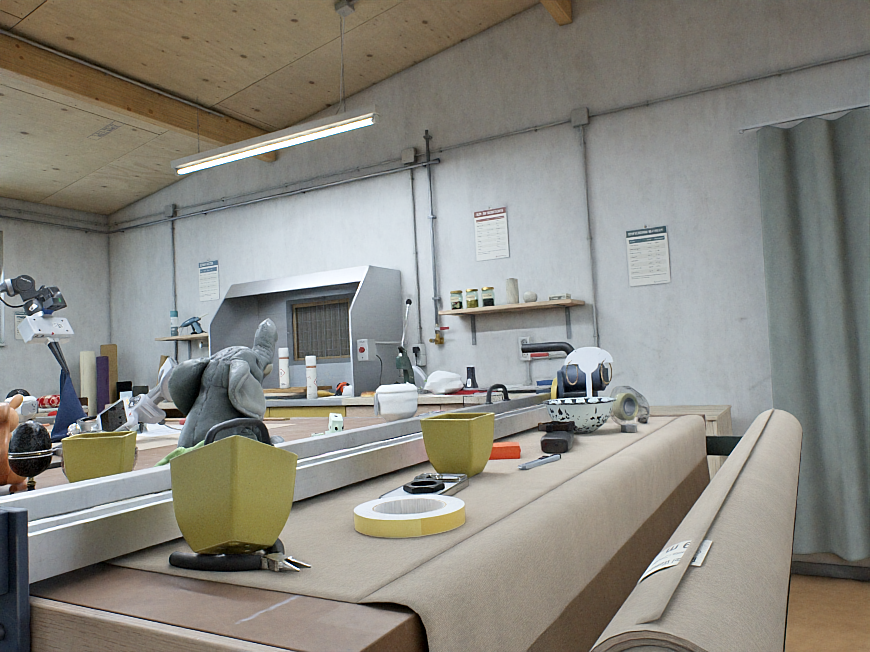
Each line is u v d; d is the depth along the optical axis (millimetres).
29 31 3232
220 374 1113
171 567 609
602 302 3606
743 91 3297
